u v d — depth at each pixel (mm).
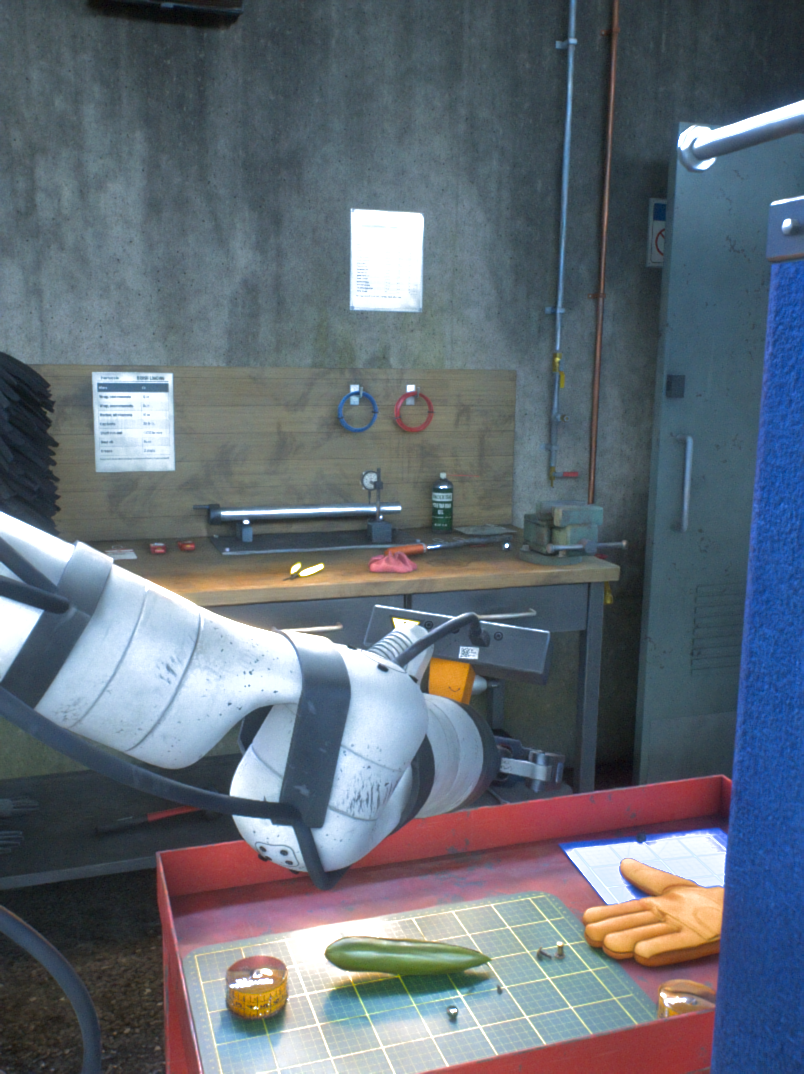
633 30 3177
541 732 3504
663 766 3316
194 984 1044
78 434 2815
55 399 2781
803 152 3094
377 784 453
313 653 448
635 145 3245
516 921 1169
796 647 520
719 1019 597
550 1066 879
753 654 553
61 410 2791
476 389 3172
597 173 3220
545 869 1294
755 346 3157
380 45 2937
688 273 3039
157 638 407
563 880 1267
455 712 605
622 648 3552
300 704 429
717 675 3325
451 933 1142
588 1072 893
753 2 3292
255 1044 955
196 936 1134
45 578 380
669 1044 918
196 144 2822
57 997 2271
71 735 325
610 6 3140
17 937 367
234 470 2971
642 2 3171
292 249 2955
